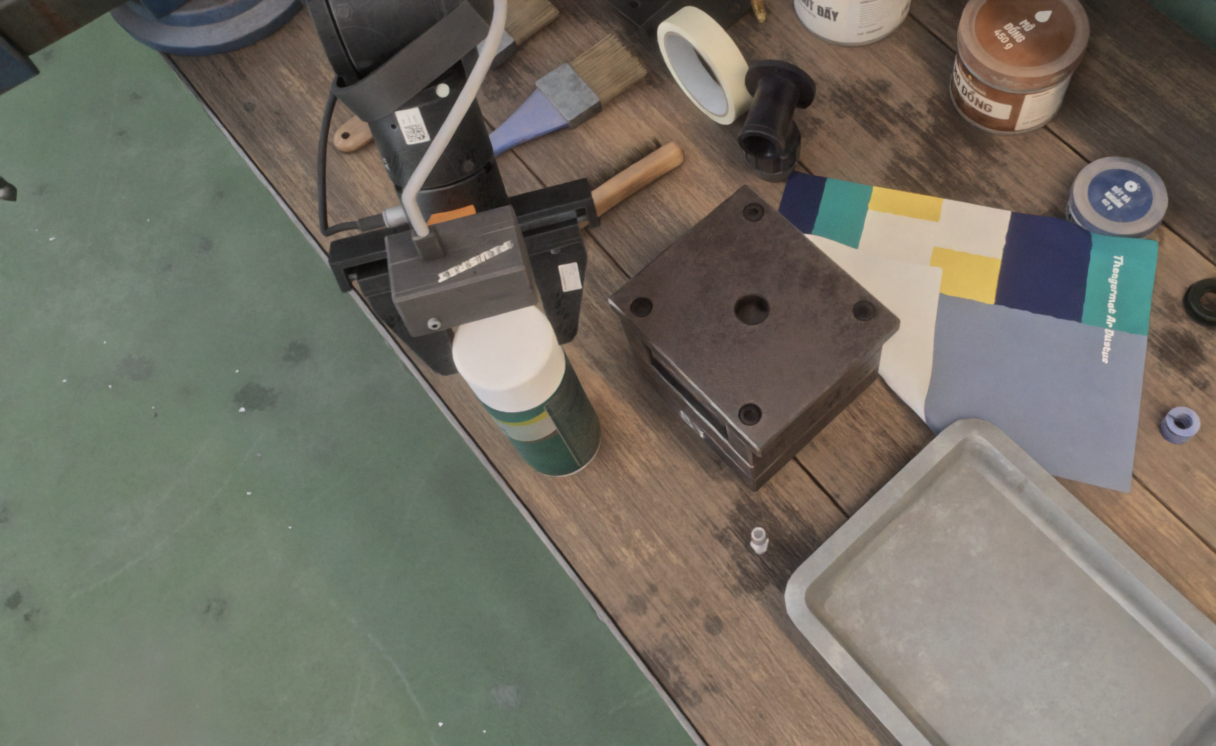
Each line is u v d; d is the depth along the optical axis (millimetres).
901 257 880
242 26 997
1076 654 745
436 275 547
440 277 546
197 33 994
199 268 1897
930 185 908
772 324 726
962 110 929
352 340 1823
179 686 1605
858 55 968
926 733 725
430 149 514
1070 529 763
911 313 855
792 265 744
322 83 987
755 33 985
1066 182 902
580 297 667
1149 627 749
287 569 1667
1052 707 732
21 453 1771
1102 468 799
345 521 1693
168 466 1747
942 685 741
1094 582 764
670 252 754
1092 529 751
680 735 1535
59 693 1612
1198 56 946
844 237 891
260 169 953
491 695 1572
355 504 1703
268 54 1004
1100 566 760
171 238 1925
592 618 1609
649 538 796
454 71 575
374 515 1694
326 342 1824
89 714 1597
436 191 591
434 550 1665
